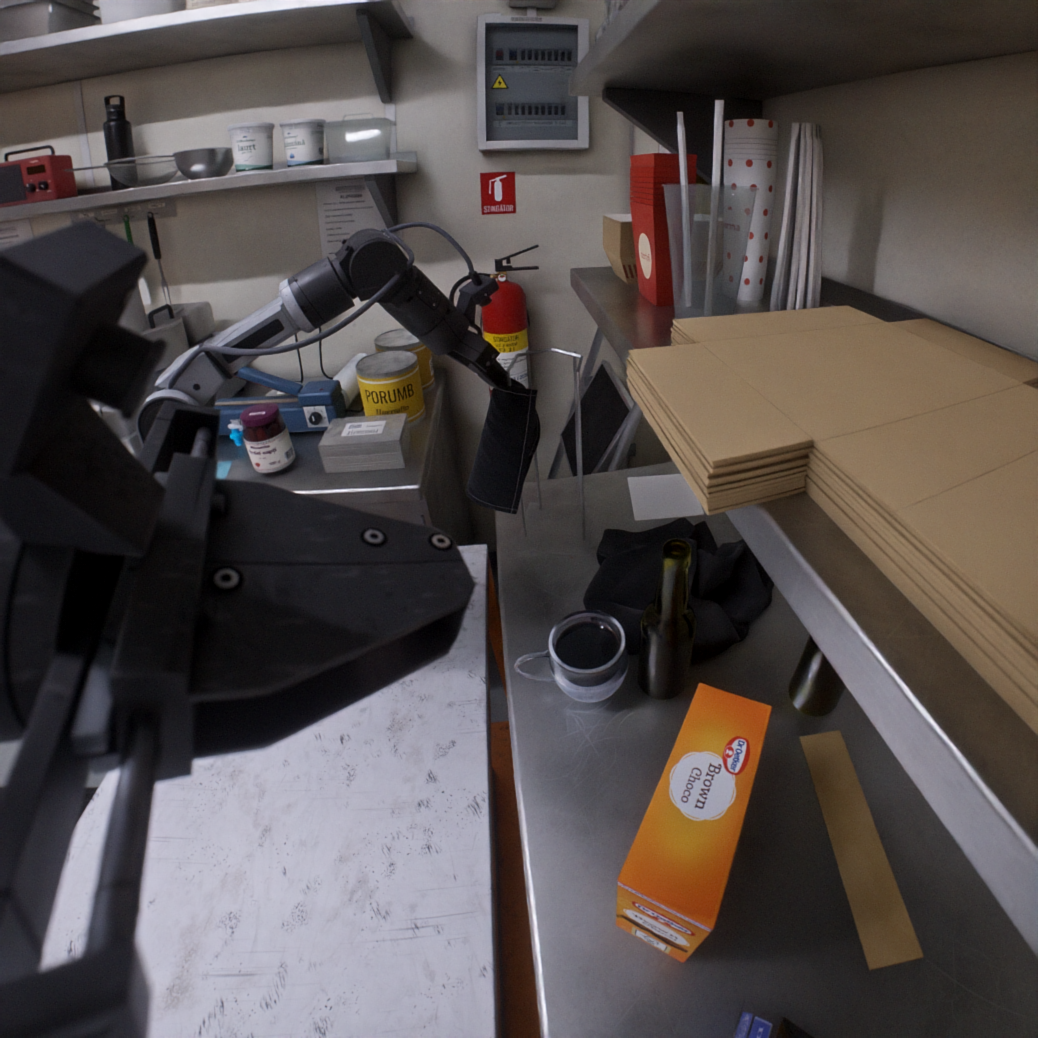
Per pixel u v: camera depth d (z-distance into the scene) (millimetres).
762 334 350
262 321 370
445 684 478
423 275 470
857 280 503
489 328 1260
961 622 118
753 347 323
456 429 1455
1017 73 279
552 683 452
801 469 210
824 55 374
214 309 1147
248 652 68
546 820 306
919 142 391
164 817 265
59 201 735
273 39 919
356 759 369
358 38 1031
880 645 128
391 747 390
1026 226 294
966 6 215
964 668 113
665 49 398
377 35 946
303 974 190
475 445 1488
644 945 214
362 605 93
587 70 515
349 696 85
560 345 1461
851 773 329
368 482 827
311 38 967
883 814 287
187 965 176
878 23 273
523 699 429
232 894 227
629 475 859
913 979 174
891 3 235
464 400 1434
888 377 269
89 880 201
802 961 196
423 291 461
